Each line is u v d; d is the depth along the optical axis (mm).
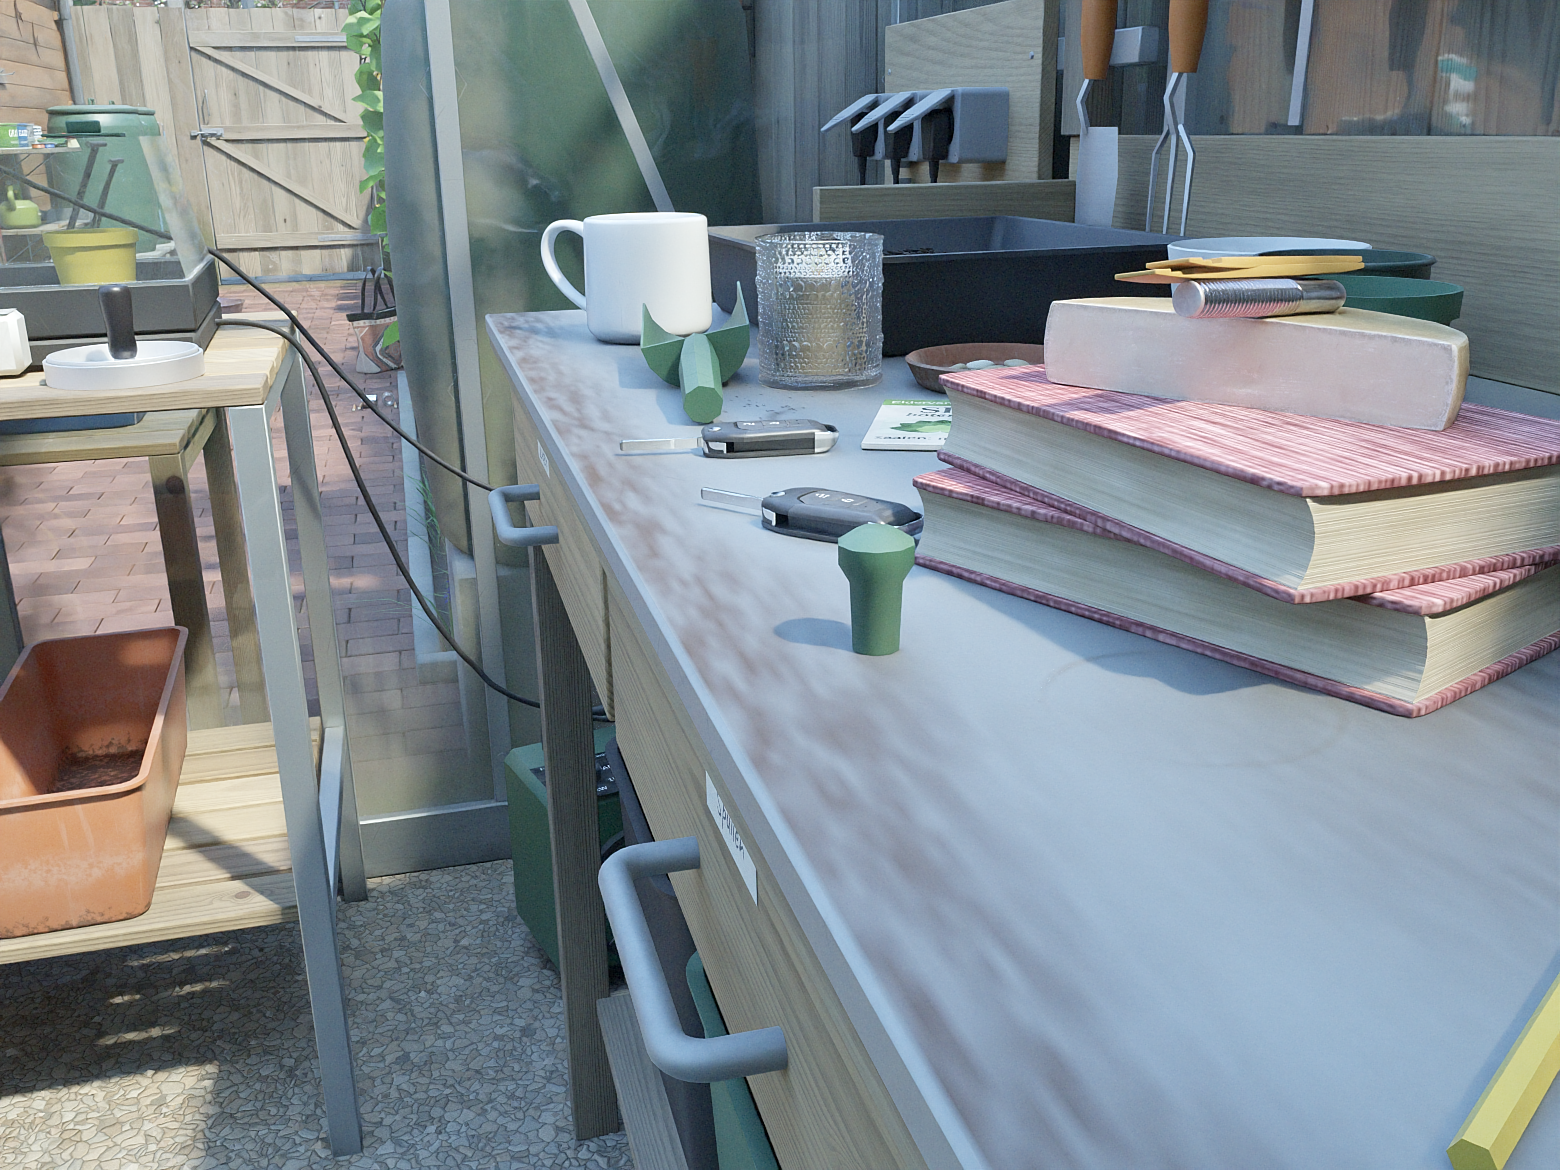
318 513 1764
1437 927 279
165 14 9366
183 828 1547
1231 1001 257
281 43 9600
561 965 1425
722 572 510
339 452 4666
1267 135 1063
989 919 285
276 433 4976
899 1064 248
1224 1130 225
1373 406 428
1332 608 392
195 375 1249
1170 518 418
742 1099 814
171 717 1580
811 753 362
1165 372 471
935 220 1290
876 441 696
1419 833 316
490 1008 1684
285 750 1309
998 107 1443
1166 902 290
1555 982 253
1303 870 301
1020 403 474
